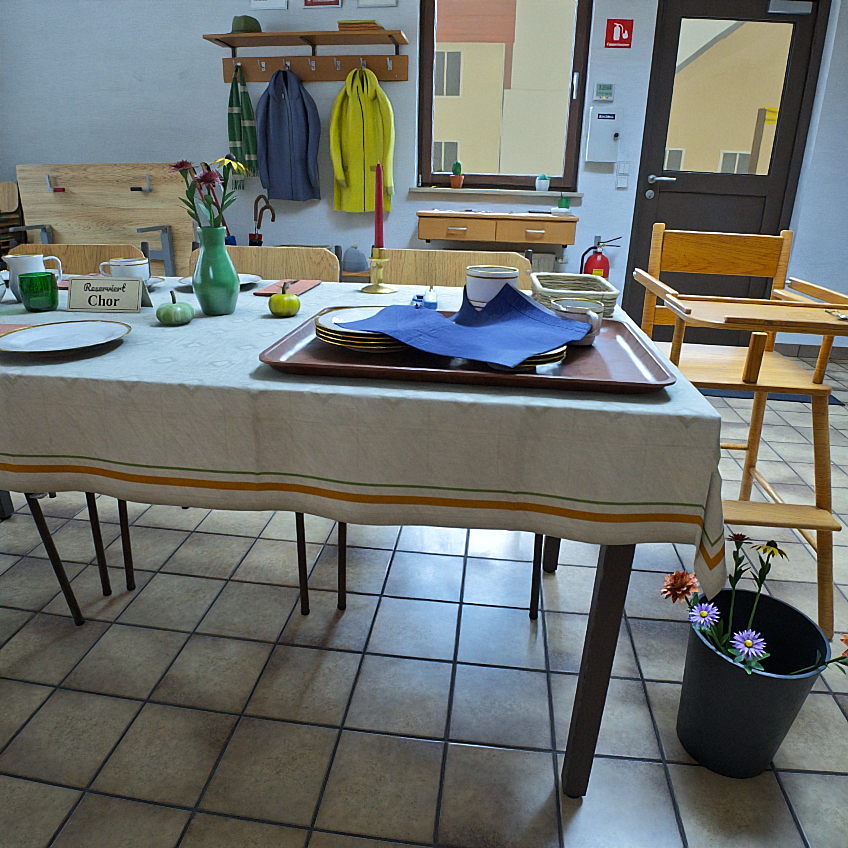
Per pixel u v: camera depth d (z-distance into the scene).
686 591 0.982
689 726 1.071
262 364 0.814
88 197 3.679
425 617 1.437
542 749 1.098
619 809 0.985
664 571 1.627
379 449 0.726
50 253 1.639
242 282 1.408
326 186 3.784
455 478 0.729
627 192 3.589
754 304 1.220
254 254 1.612
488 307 0.905
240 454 0.753
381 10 3.380
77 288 1.112
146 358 0.830
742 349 1.580
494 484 0.728
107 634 1.344
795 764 1.061
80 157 3.888
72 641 1.317
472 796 1.006
